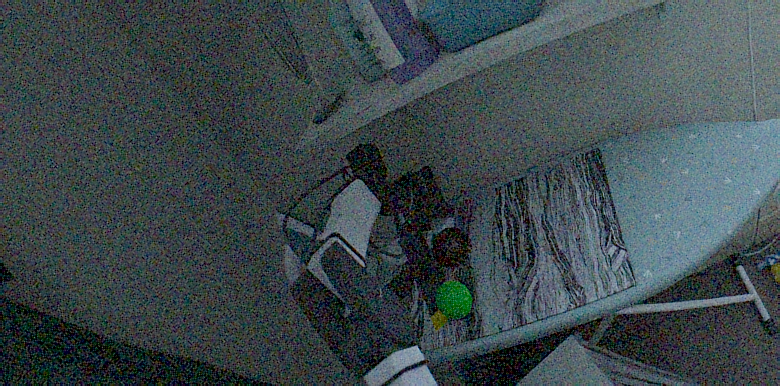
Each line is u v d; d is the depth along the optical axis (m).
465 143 0.590
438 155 0.570
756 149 0.668
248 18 0.214
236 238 0.204
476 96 0.554
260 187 0.316
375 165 0.374
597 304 0.462
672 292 1.250
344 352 0.148
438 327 0.398
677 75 0.747
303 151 0.257
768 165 0.639
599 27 0.603
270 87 0.287
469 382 0.747
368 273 0.211
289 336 0.241
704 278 1.289
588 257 0.518
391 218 0.574
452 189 0.628
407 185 0.457
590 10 0.393
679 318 1.173
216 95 0.193
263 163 0.311
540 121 0.652
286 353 0.210
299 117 0.350
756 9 0.738
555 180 0.635
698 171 0.640
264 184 0.323
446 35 0.338
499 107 0.590
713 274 1.300
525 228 0.556
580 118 0.694
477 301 0.447
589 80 0.655
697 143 0.689
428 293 0.441
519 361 1.006
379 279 0.464
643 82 0.717
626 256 0.519
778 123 0.711
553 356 0.392
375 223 0.554
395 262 0.463
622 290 0.479
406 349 0.200
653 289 0.486
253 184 0.295
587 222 0.566
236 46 0.208
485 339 0.403
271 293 0.246
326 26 0.331
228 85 0.212
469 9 0.336
